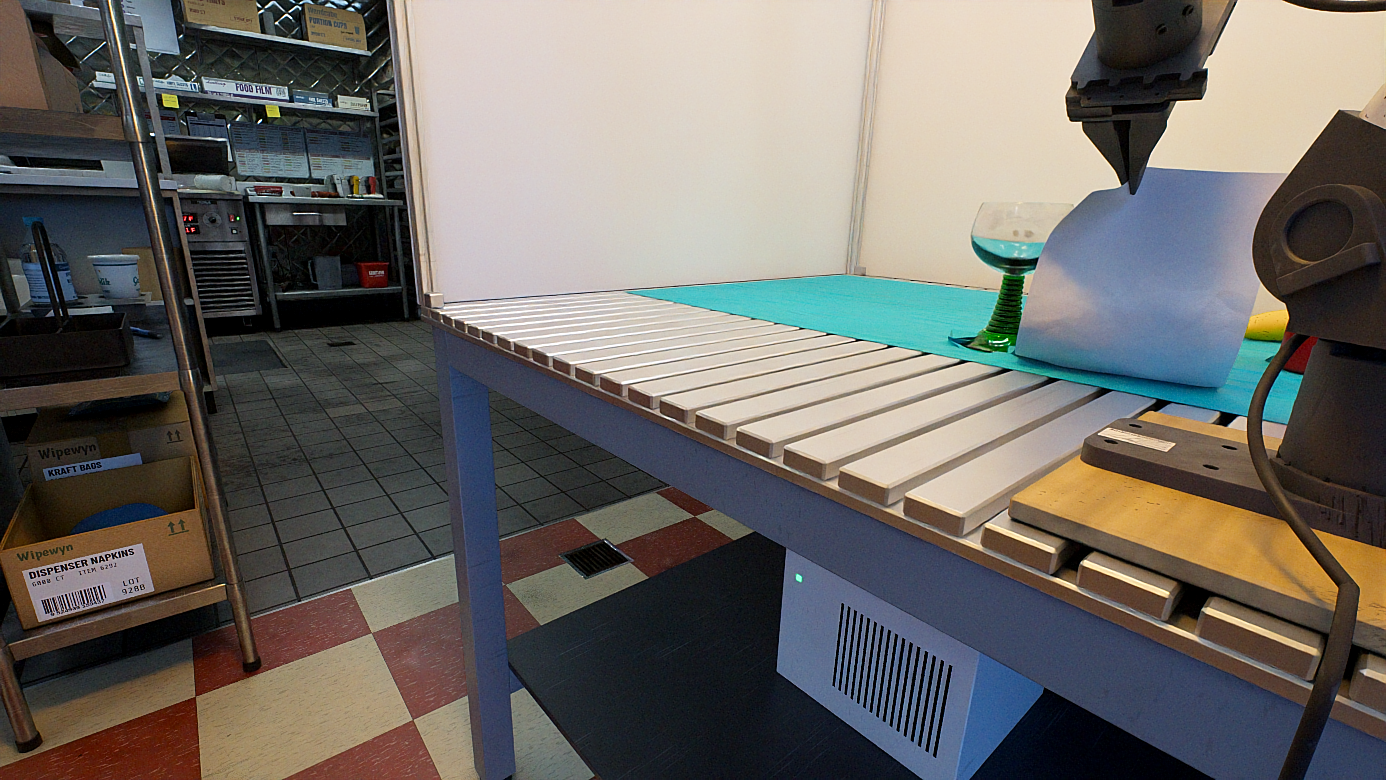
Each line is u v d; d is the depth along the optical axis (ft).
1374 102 0.754
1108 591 0.774
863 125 4.195
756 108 3.572
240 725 3.650
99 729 3.595
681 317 2.490
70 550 3.457
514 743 3.581
